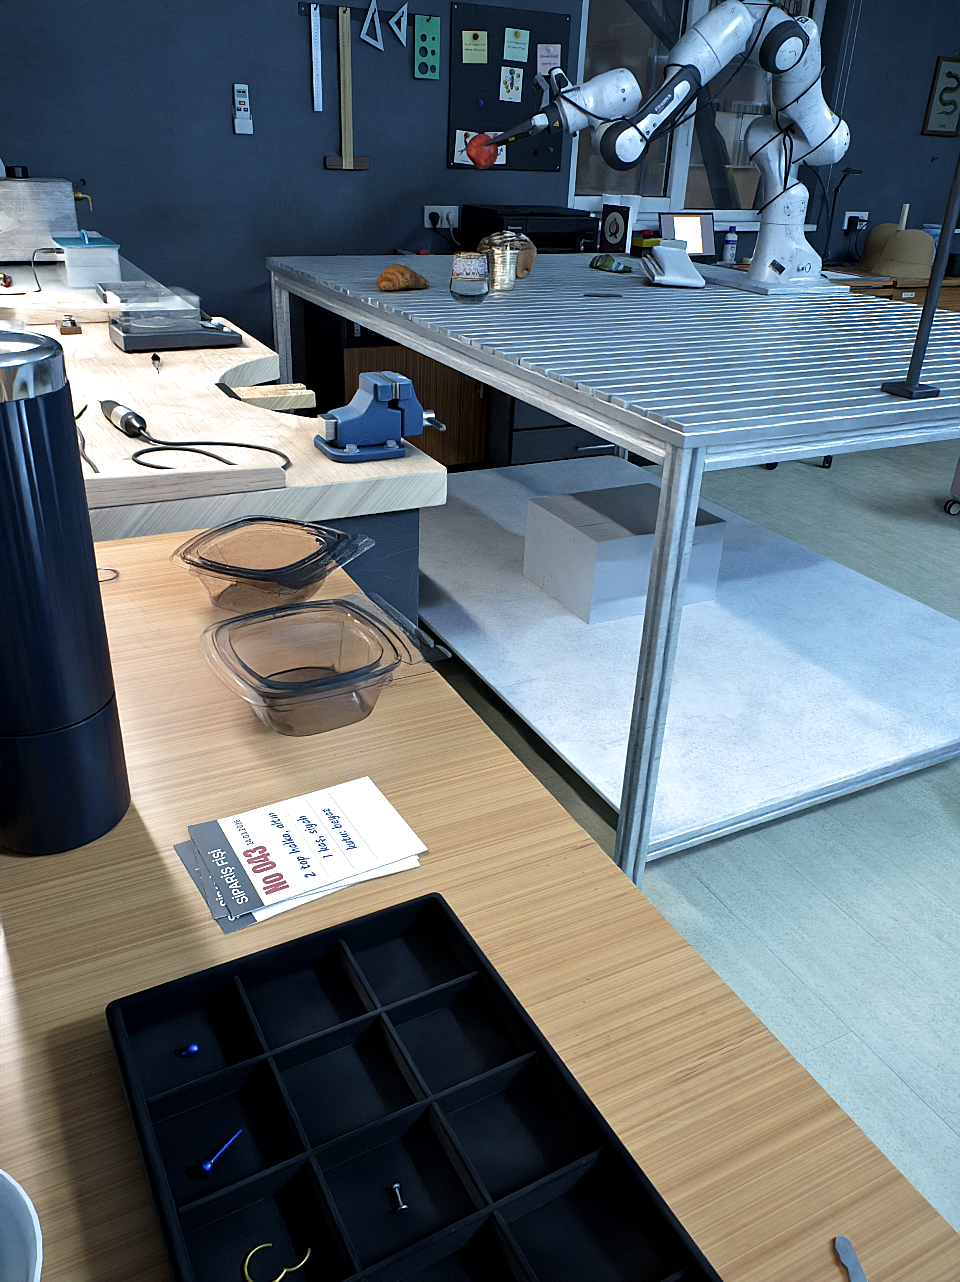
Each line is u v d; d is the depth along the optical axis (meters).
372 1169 0.352
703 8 4.229
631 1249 0.330
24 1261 0.308
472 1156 0.358
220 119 3.468
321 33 3.500
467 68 3.767
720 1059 0.406
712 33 2.103
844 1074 1.478
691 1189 0.355
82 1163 0.354
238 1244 0.326
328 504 1.000
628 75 2.142
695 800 1.695
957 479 3.772
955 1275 0.332
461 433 3.900
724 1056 0.408
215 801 0.548
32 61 3.156
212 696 0.649
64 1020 0.410
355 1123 0.368
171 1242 0.309
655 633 1.415
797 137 2.399
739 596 2.479
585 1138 0.362
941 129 4.937
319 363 3.799
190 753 0.589
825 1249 0.338
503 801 0.559
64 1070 0.389
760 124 2.444
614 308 2.137
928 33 4.674
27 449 0.415
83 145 3.315
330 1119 0.369
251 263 3.718
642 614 2.360
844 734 1.908
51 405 0.419
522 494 3.124
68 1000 0.420
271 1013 0.412
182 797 0.550
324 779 0.571
